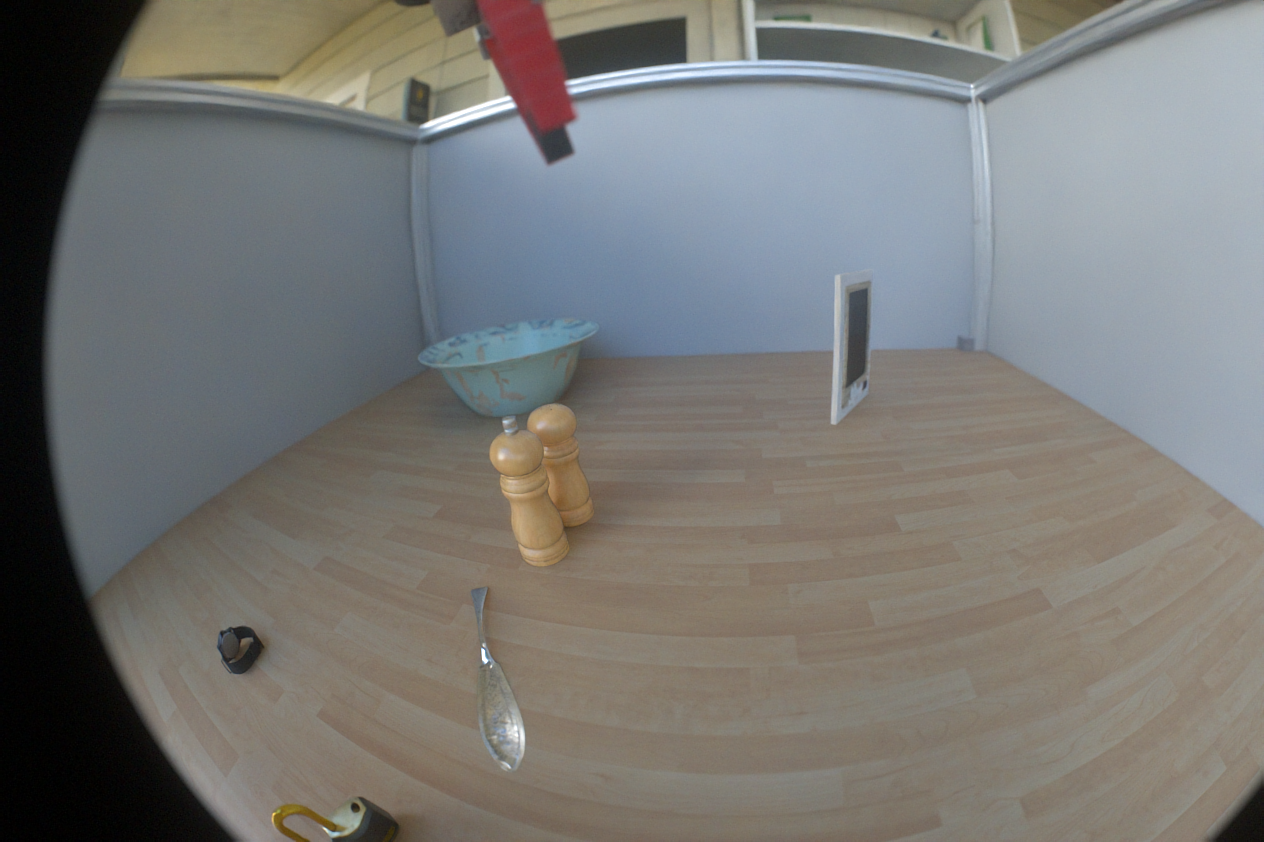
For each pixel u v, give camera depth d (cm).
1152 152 34.6
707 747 17.9
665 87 86.7
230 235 34.5
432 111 134.8
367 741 12.1
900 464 49.8
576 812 12.5
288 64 109.0
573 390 82.7
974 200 90.9
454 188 93.7
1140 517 29.0
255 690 9.8
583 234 97.5
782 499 44.9
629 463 53.9
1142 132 35.4
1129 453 41.5
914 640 24.4
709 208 95.3
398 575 29.2
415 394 82.1
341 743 10.8
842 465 51.0
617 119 89.1
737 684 22.7
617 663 24.3
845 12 116.4
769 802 13.9
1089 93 44.4
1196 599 15.7
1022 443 50.5
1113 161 44.2
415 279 96.9
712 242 97.6
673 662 24.7
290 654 15.3
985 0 87.9
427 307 99.4
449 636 24.0
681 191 94.3
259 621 16.2
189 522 21.5
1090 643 18.3
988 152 83.9
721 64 81.3
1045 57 49.3
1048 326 71.4
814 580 32.4
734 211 95.4
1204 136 23.1
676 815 13.2
